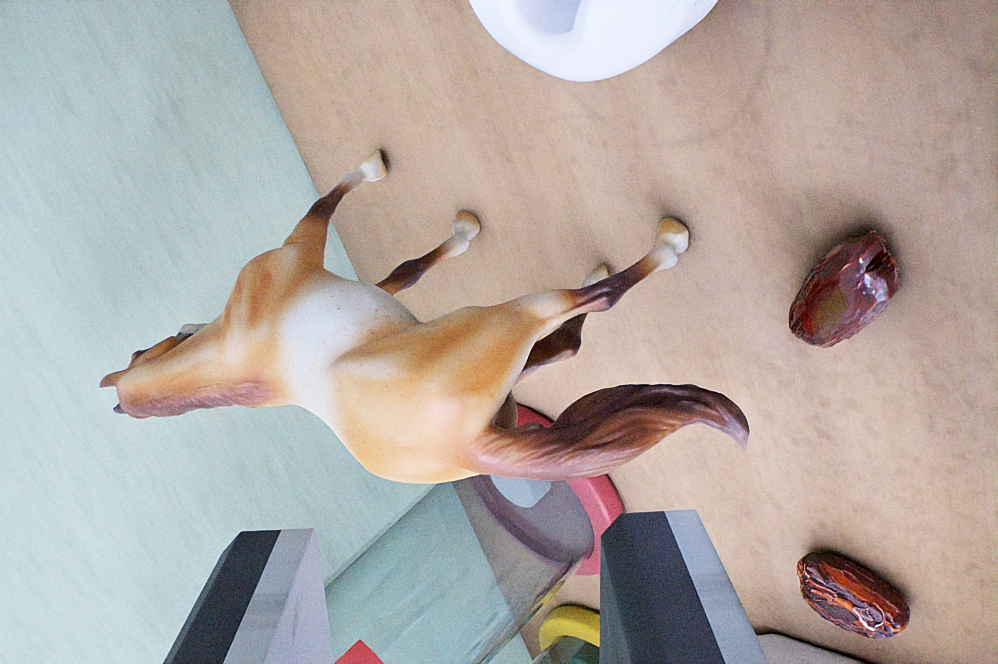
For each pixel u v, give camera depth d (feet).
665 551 0.294
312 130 1.613
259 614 0.282
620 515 0.322
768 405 1.258
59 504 1.560
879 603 1.251
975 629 1.204
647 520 0.316
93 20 1.451
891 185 0.944
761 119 1.012
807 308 1.032
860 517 1.250
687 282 1.236
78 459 1.566
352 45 1.412
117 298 1.557
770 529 1.397
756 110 1.010
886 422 1.128
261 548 0.324
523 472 1.063
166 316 1.611
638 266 1.142
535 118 1.251
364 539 1.922
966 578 1.168
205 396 1.289
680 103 1.076
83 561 1.600
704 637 0.246
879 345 1.072
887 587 1.265
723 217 1.131
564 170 1.272
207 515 1.718
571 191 1.286
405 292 1.712
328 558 1.881
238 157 1.633
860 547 1.281
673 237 1.165
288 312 1.238
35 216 1.459
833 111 0.943
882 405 1.118
